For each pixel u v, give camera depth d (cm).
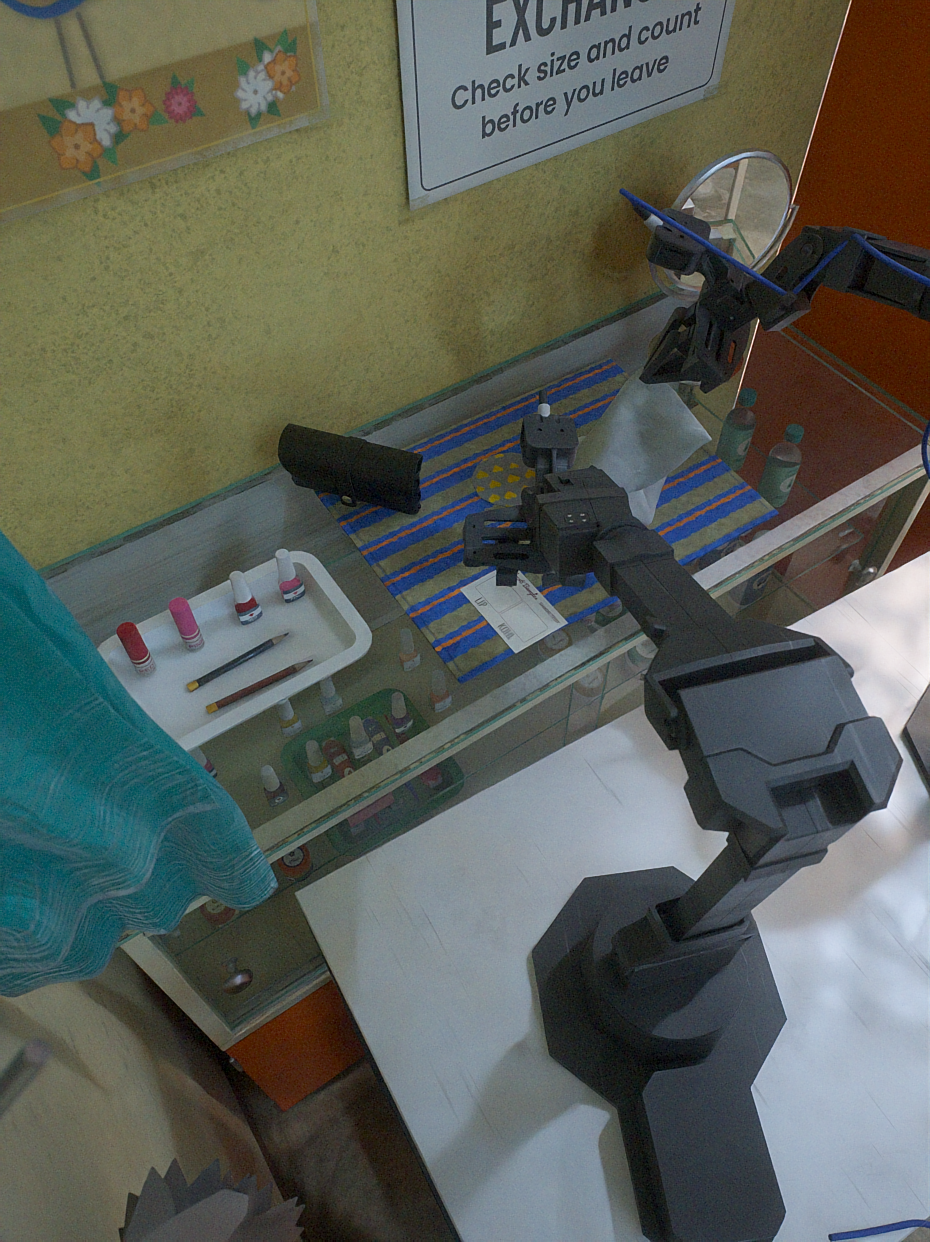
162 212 88.3
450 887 88.8
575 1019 81.0
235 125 86.1
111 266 89.1
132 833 43.8
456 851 90.9
